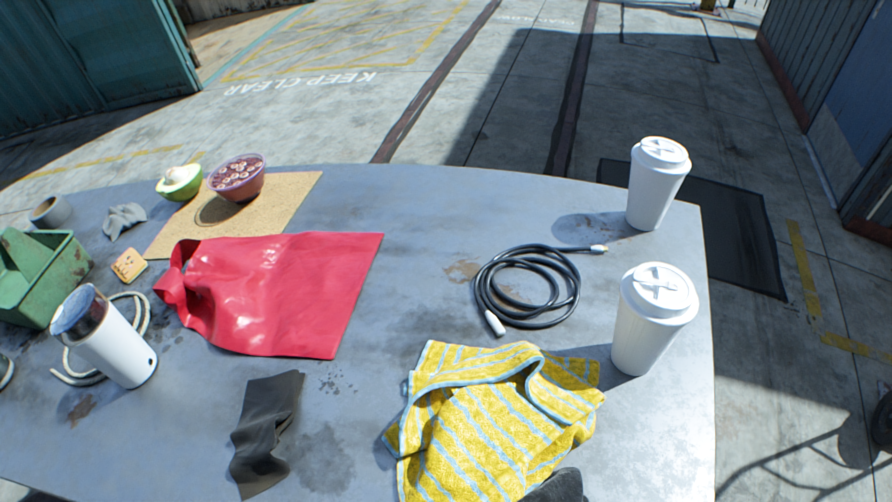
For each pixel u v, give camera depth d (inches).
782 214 76.36
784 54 96.78
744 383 62.07
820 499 55.99
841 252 73.20
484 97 91.13
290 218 28.08
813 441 58.92
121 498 21.39
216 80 106.69
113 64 91.11
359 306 24.95
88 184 89.73
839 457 58.05
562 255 25.61
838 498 55.98
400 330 24.24
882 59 56.75
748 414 60.34
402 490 20.79
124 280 26.74
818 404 60.98
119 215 28.70
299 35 116.80
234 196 27.39
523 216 27.38
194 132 93.59
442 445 19.77
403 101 91.45
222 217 28.63
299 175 29.89
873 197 66.43
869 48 59.87
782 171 82.33
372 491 21.21
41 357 25.27
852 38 64.75
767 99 96.76
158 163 89.19
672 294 17.87
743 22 124.19
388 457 21.75
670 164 21.58
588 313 24.48
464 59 100.70
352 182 29.32
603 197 28.17
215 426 22.62
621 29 112.13
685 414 22.33
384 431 22.22
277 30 121.40
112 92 100.93
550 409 20.46
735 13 128.50
